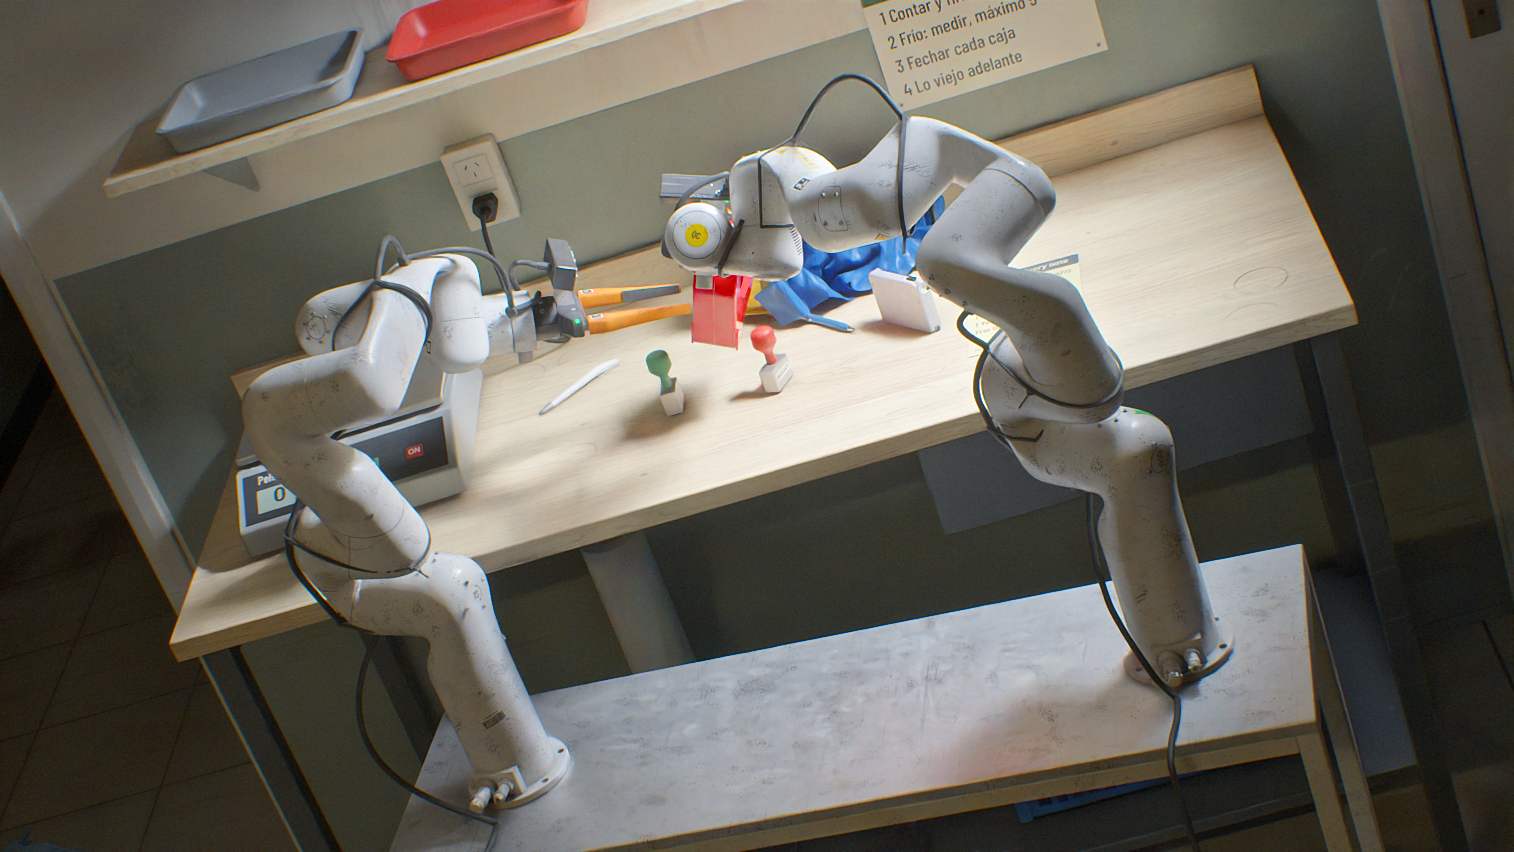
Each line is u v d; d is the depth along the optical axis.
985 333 3.294
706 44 3.562
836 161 3.644
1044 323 2.644
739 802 2.941
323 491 2.826
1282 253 3.231
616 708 3.191
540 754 3.087
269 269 3.708
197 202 3.660
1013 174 2.667
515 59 3.334
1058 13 3.545
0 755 5.133
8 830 4.873
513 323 3.217
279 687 4.041
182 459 3.850
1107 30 3.560
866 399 3.244
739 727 3.071
